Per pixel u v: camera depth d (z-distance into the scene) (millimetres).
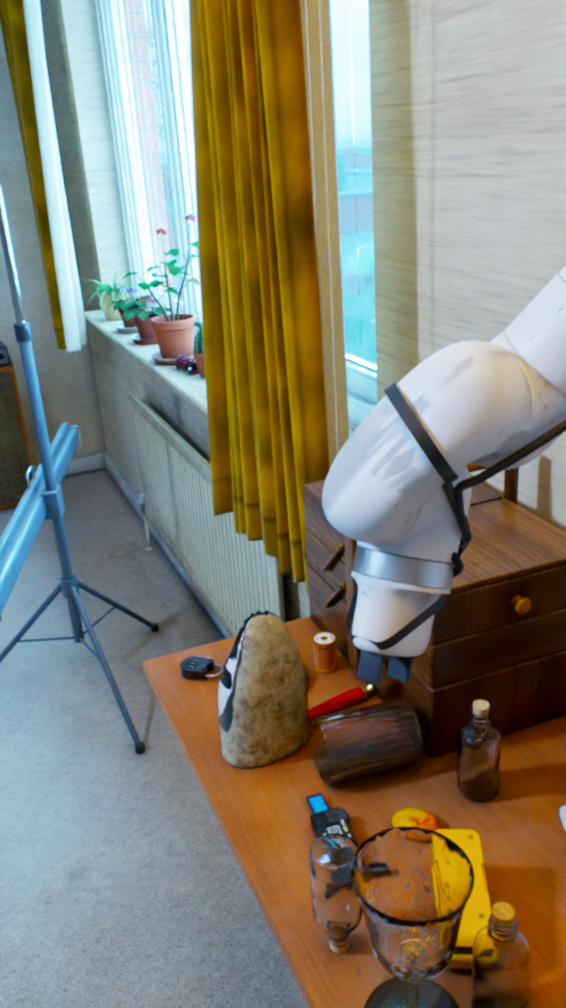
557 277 569
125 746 2129
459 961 645
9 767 2088
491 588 829
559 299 557
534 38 871
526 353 570
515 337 579
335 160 1118
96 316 3186
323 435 1187
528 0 867
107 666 2154
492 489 1110
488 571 836
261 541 1874
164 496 2708
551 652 889
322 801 829
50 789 2004
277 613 1885
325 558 1054
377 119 1181
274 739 881
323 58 980
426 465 571
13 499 3605
